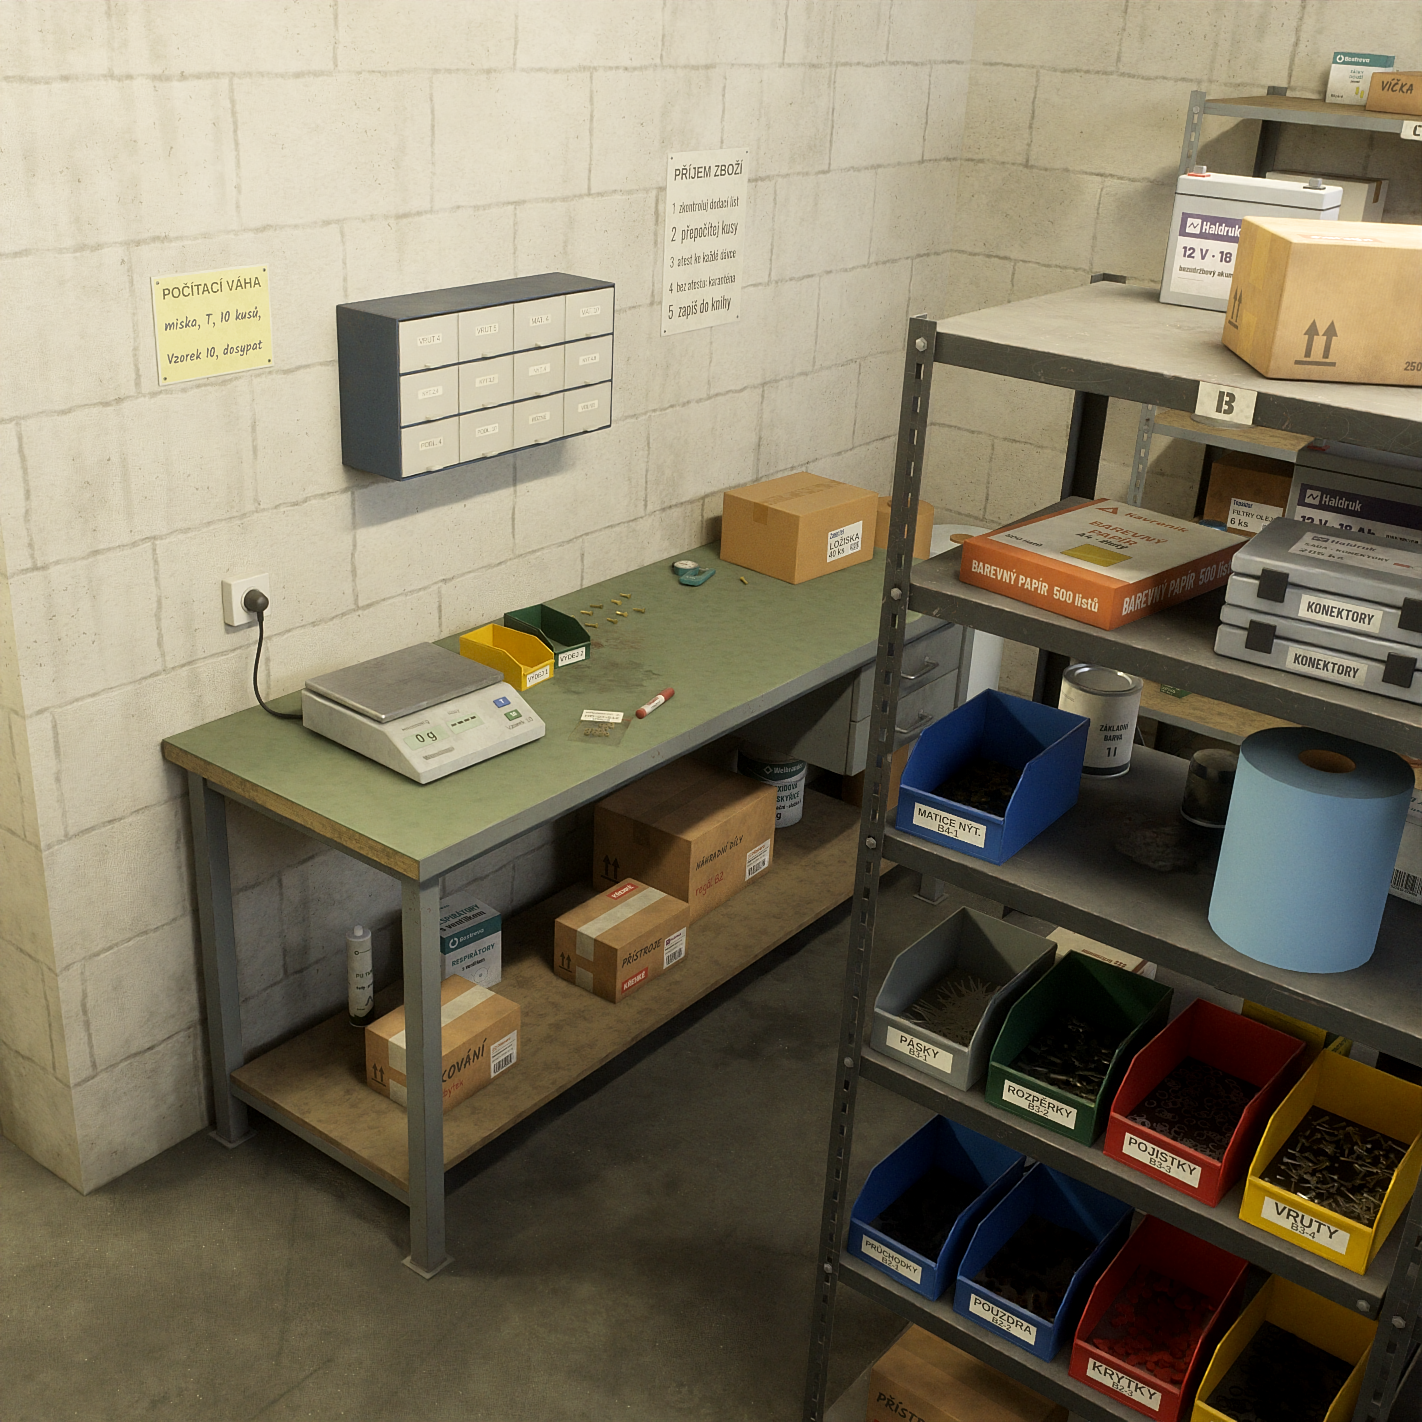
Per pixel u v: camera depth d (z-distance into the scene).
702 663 3.508
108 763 2.985
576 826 4.154
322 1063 3.367
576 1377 2.878
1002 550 1.990
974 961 2.453
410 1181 3.029
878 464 4.816
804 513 3.930
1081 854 2.141
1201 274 2.103
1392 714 1.728
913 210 4.579
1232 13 4.144
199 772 3.011
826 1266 2.459
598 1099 3.581
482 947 3.589
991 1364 2.325
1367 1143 2.111
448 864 2.751
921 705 4.040
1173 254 2.115
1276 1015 2.224
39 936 3.025
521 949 3.789
